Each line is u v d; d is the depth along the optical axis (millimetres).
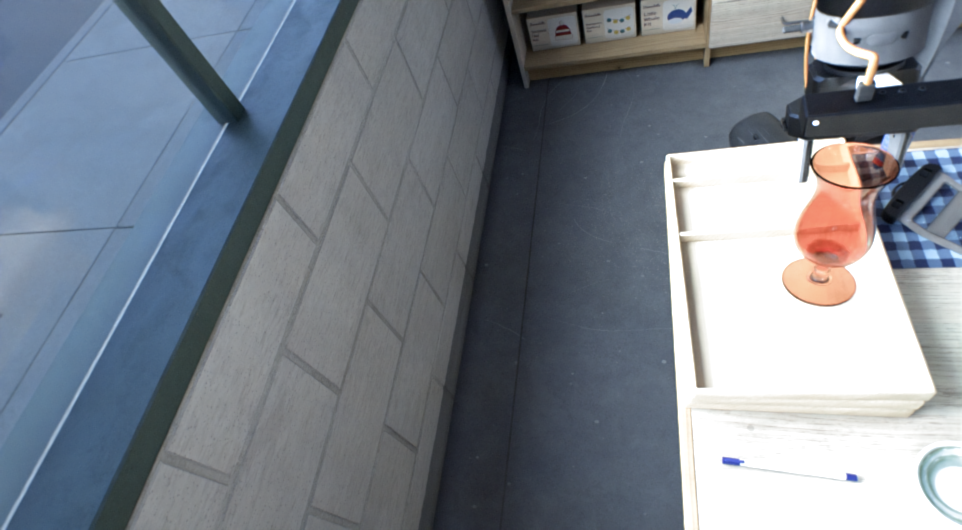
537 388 1591
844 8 468
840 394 633
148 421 647
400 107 1338
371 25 1209
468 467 1515
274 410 860
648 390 1507
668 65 2207
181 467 692
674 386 1495
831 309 705
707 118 1999
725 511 656
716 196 845
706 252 796
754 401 680
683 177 881
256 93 977
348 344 1074
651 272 1707
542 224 1920
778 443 682
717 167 875
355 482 1083
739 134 1503
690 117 2022
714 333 727
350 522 1066
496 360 1674
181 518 686
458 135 1746
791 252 763
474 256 1866
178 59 841
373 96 1212
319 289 986
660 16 2102
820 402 658
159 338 704
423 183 1460
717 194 847
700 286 769
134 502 626
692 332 735
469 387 1647
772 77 2029
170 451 673
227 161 883
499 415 1575
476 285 1847
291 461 896
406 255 1344
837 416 682
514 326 1723
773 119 1473
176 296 739
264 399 842
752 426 700
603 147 2049
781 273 749
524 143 2168
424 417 1419
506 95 2360
